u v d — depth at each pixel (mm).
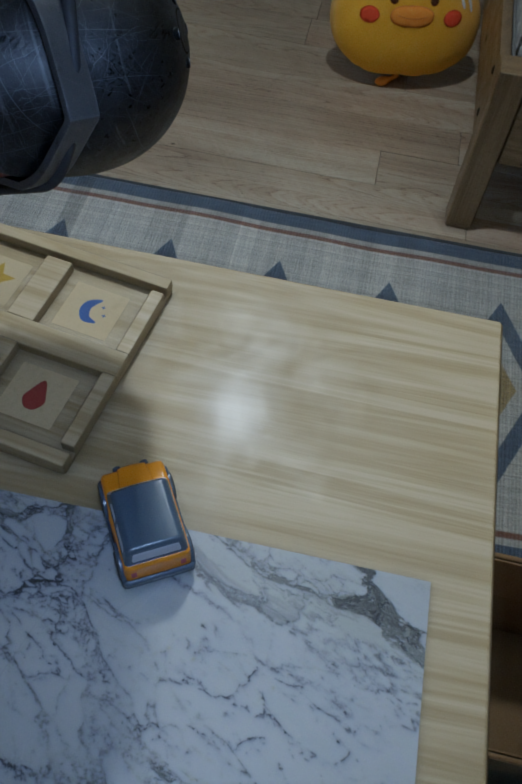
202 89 2034
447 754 501
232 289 702
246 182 1855
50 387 625
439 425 637
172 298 691
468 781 494
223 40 2157
